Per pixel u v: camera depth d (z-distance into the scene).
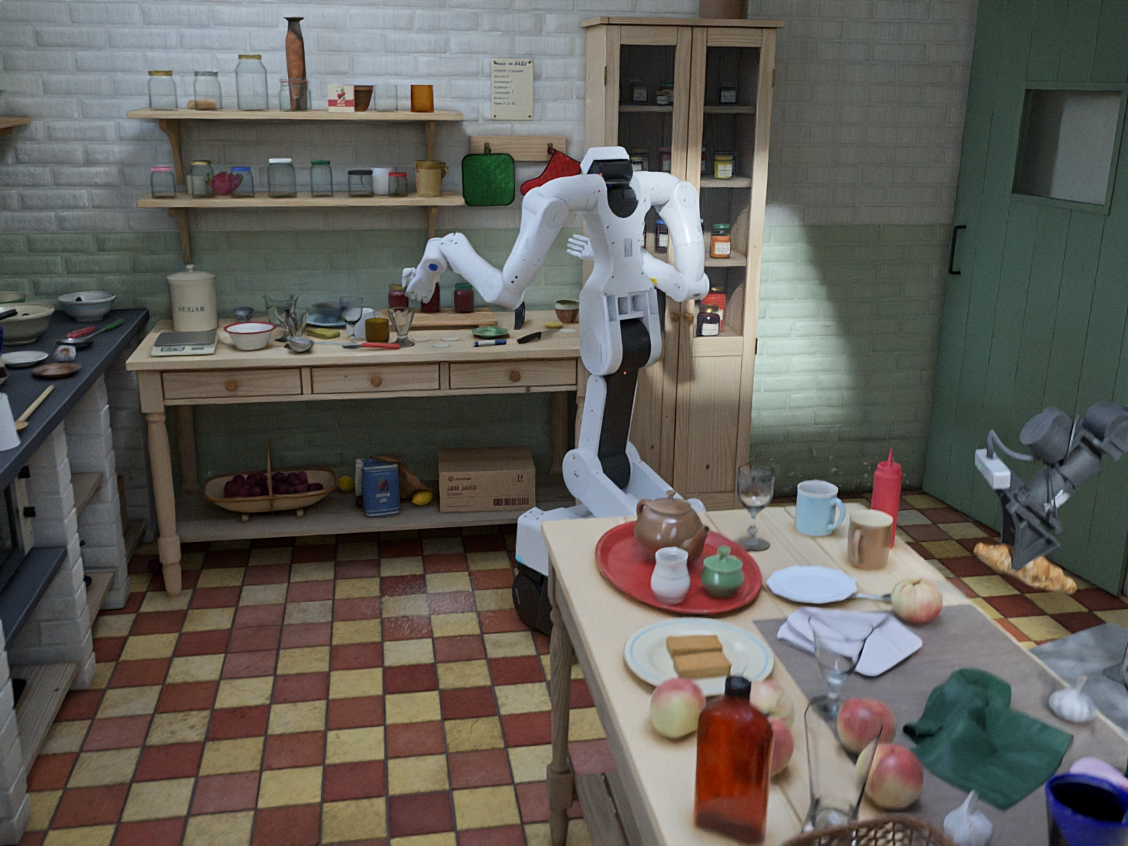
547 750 2.876
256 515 3.864
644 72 3.994
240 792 2.692
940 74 4.209
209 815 2.608
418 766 2.803
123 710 3.028
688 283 3.272
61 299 3.732
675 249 3.287
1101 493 3.768
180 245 3.901
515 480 3.915
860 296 4.423
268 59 3.772
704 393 4.065
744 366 4.055
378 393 3.583
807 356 4.462
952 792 1.466
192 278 3.724
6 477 2.374
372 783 2.733
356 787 2.717
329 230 3.979
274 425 4.156
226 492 3.823
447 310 4.039
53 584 3.007
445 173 3.860
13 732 2.485
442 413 4.257
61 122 3.715
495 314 4.117
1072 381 3.844
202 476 4.163
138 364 3.391
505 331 3.767
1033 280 3.973
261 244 3.950
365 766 2.799
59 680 2.980
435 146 3.956
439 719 3.006
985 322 4.228
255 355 3.481
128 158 3.786
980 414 4.301
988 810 1.431
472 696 3.119
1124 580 3.794
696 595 2.007
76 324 3.684
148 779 2.736
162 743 2.882
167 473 3.547
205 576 3.831
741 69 4.019
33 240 3.809
